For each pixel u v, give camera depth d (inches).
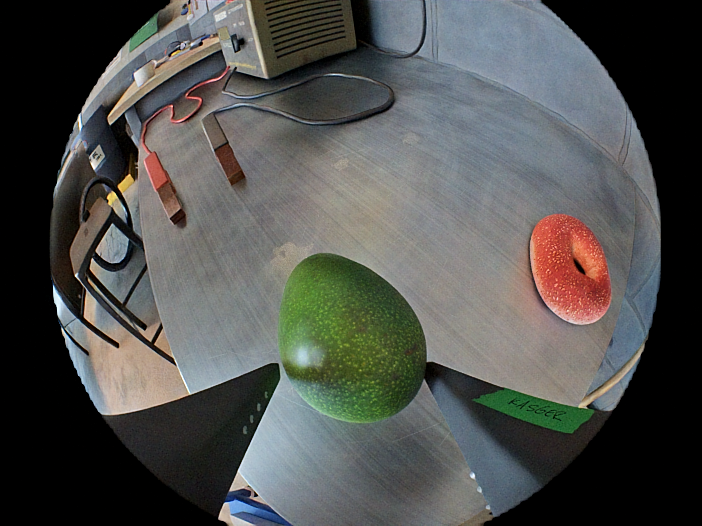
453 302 6.91
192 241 9.14
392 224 8.57
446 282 7.26
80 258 18.63
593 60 6.01
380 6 16.36
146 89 21.11
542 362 5.50
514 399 2.62
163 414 2.01
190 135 14.65
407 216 8.70
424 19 12.77
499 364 5.75
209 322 7.21
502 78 13.93
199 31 56.75
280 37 14.82
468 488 3.89
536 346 5.79
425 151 10.55
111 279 48.87
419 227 8.41
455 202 8.85
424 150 10.59
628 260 6.44
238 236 8.98
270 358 6.51
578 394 4.57
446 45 15.40
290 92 15.74
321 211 9.19
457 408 3.07
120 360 36.26
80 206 31.65
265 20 13.07
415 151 10.59
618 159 9.35
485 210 8.54
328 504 4.07
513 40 10.91
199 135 14.30
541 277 6.25
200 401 2.68
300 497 4.20
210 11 40.41
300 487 4.40
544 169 9.54
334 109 13.39
